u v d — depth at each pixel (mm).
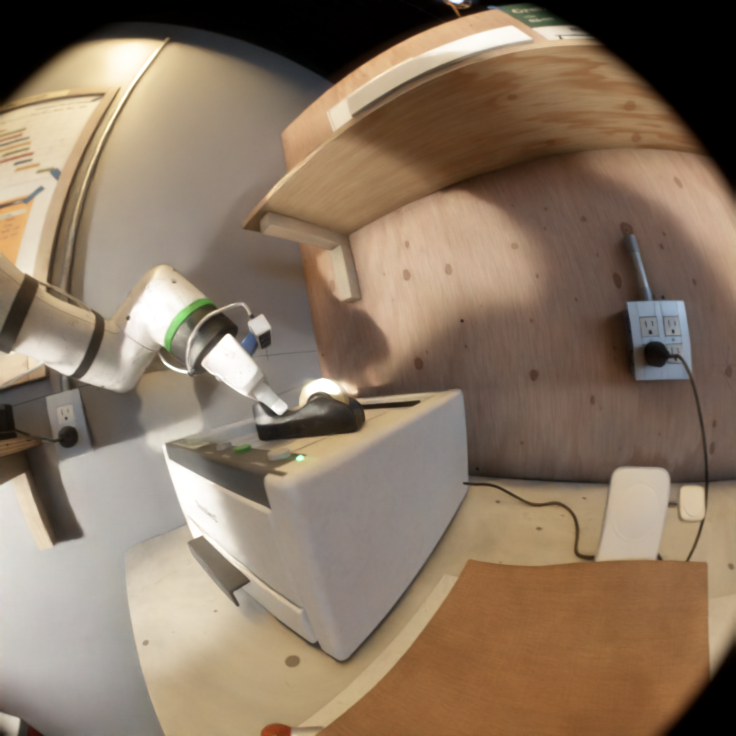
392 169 315
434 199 389
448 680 117
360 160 289
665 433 188
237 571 232
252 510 166
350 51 753
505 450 432
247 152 529
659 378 166
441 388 506
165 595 252
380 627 197
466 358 453
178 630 194
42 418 270
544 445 374
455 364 472
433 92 133
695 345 114
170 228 425
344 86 364
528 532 265
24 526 214
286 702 122
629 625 65
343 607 155
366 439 185
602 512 226
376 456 187
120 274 364
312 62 676
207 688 127
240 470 167
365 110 185
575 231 231
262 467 155
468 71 81
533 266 312
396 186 367
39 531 222
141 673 307
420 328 506
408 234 457
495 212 320
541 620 131
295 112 640
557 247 267
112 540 355
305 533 135
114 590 333
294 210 417
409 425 230
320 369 756
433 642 159
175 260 448
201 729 82
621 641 61
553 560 200
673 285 121
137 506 404
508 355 393
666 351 128
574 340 298
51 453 282
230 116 448
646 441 220
